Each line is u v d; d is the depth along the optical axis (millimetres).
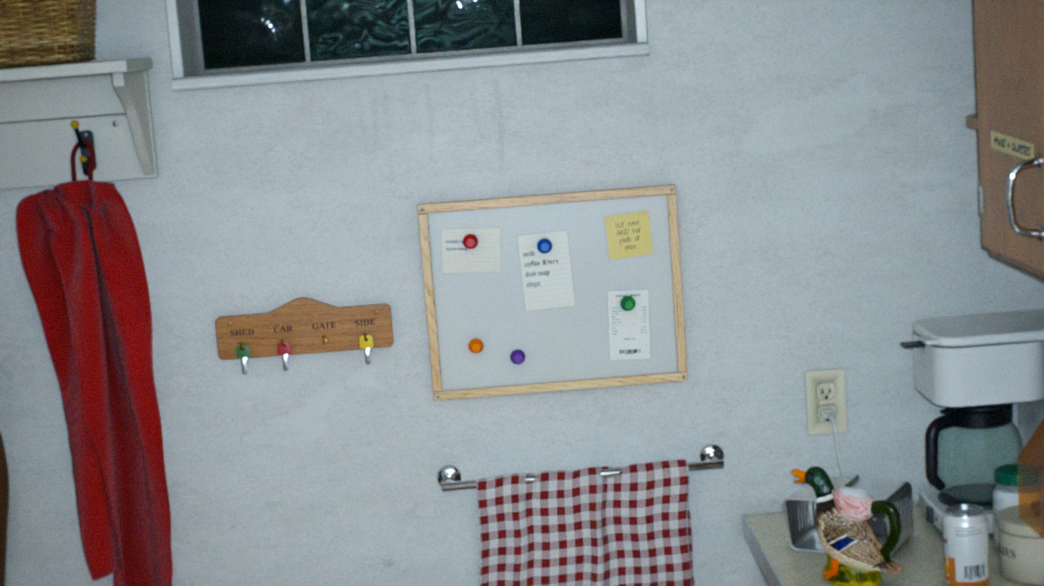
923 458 3135
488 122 3023
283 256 3046
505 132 3026
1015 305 3100
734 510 3138
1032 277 3093
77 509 2987
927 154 3055
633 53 2994
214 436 3088
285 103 3007
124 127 2985
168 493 3014
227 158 3018
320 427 3092
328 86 3005
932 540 2908
